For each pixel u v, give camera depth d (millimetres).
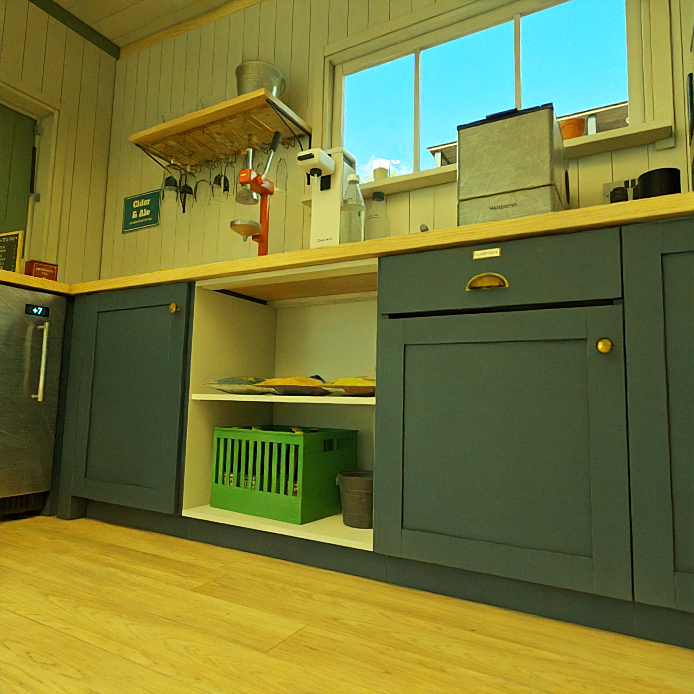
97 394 1943
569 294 1142
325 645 1004
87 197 2775
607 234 1117
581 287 1132
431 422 1278
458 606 1211
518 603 1192
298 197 2190
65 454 1988
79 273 2720
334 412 1968
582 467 1100
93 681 860
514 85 1813
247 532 1601
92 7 2678
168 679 871
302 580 1359
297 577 1381
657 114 1531
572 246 1150
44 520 1932
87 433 1936
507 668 934
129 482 1803
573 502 1102
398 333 1340
